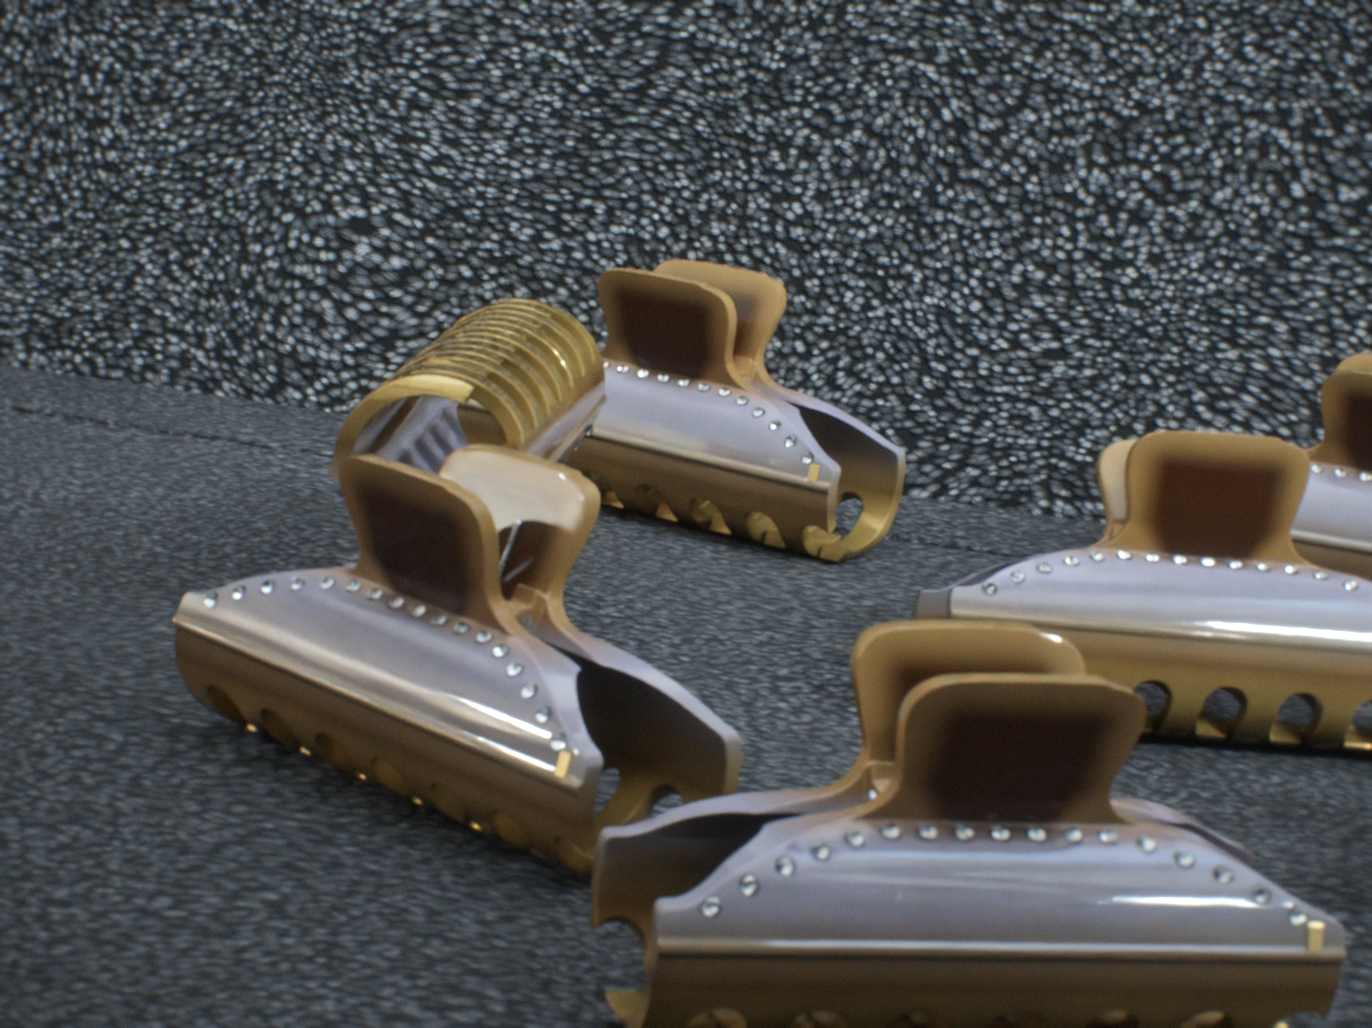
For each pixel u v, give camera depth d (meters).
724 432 0.670
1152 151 0.719
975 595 0.557
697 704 0.480
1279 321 0.722
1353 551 0.660
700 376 0.680
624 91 0.734
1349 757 0.580
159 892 0.453
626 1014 0.420
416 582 0.491
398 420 0.589
